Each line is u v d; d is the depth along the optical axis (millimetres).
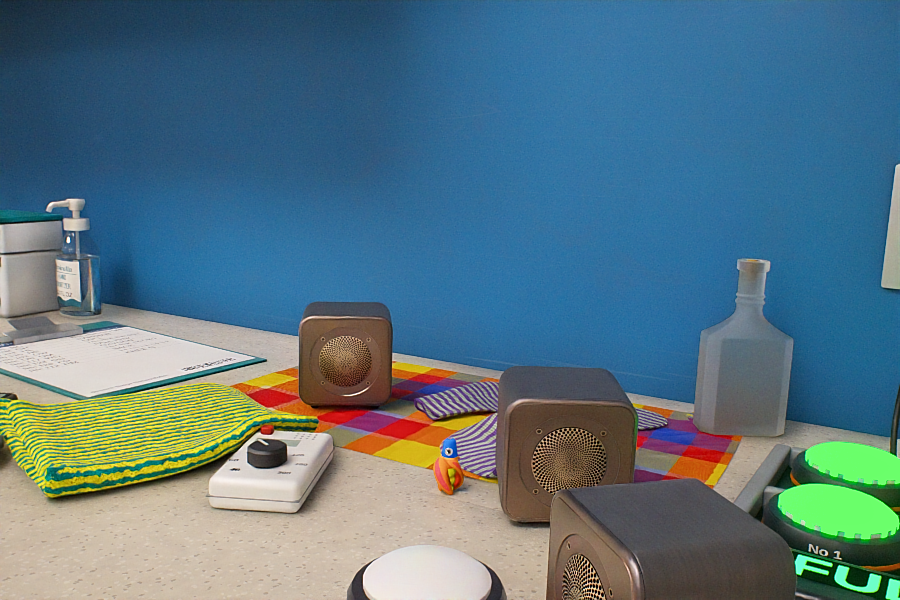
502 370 989
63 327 1077
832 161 786
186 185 1200
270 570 500
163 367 934
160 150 1216
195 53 1158
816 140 790
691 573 334
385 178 1033
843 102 775
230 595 471
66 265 1175
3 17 1348
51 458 613
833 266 798
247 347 1057
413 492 622
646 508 379
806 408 827
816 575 447
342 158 1060
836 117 780
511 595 481
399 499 609
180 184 1206
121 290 1298
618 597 340
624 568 335
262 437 660
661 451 727
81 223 1180
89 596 465
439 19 967
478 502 609
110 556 511
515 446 554
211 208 1182
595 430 553
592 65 886
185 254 1220
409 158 1012
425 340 1036
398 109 1010
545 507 563
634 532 354
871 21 755
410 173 1014
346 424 770
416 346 1044
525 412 549
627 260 896
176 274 1234
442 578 424
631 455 556
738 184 830
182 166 1199
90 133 1284
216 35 1135
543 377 593
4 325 1134
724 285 850
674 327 881
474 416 806
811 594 429
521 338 971
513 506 563
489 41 940
